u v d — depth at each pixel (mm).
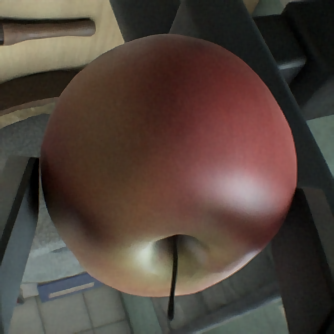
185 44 111
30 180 108
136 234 97
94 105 102
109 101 101
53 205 107
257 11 621
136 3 291
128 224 95
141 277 108
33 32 498
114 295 1599
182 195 93
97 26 551
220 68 105
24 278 660
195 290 116
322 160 164
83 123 102
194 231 98
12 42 489
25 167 109
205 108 96
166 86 99
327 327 89
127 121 97
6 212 97
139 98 98
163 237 100
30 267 652
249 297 185
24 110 617
